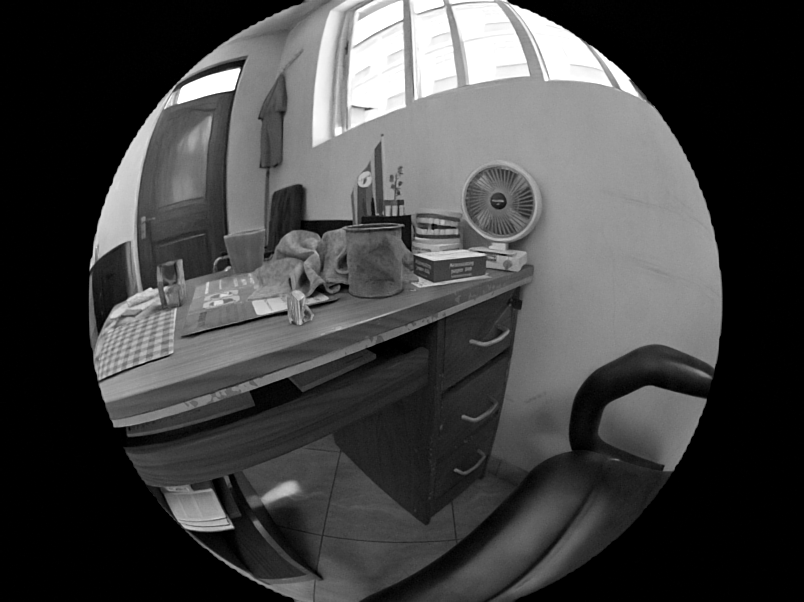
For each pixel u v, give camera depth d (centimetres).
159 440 23.9
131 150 77.2
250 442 30.1
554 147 51.5
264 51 138.2
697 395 19.4
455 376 54.0
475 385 60.7
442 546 60.6
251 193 189.3
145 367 20.7
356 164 106.8
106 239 91.1
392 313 36.7
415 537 64.8
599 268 51.8
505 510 29.1
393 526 69.2
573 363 61.1
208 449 25.8
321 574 46.3
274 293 43.6
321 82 120.1
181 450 22.8
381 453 75.1
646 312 44.3
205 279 59.2
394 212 65.7
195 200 161.7
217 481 36.5
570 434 43.0
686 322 35.0
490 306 56.6
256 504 51.5
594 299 54.3
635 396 47.9
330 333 31.2
